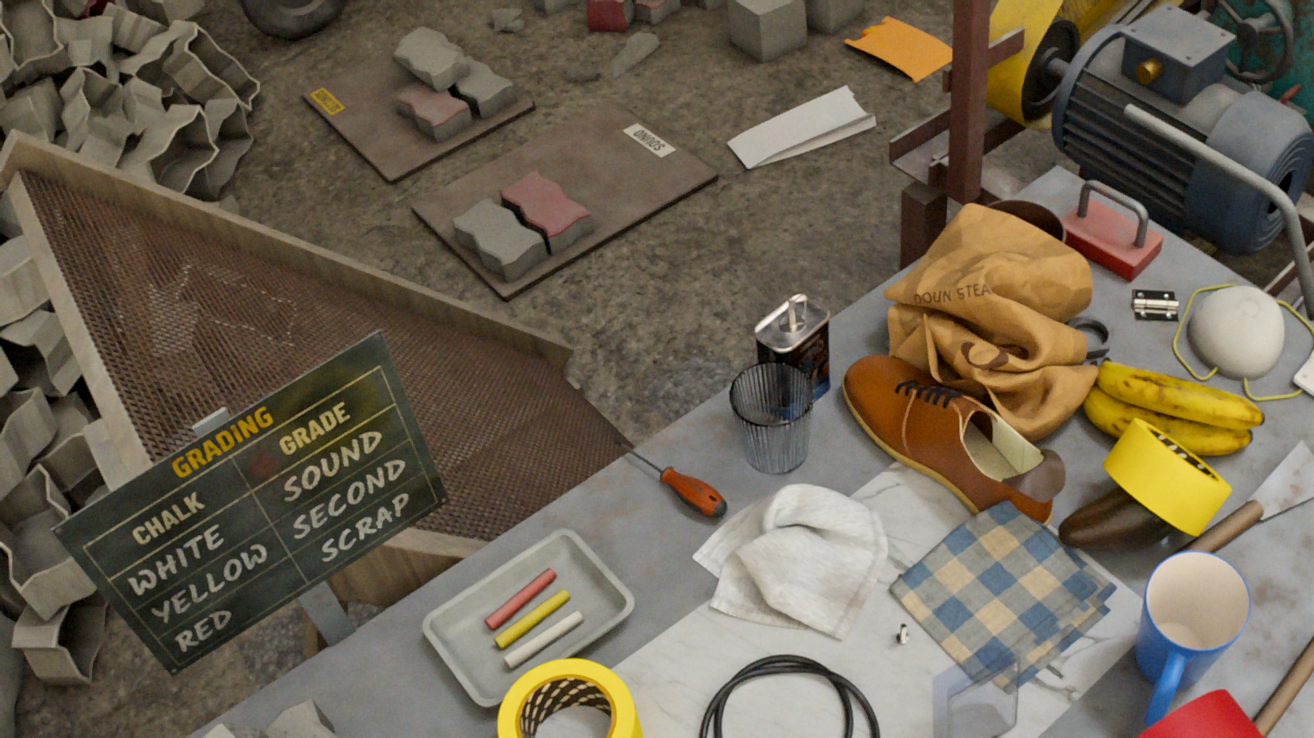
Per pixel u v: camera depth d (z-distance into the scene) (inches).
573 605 42.29
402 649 41.82
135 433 42.11
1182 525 38.26
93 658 79.20
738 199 106.93
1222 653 34.01
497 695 39.95
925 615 40.01
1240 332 45.02
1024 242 46.79
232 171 120.89
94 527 32.55
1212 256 94.78
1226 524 40.02
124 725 75.68
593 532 44.55
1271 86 75.92
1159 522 38.91
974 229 48.08
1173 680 33.40
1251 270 93.07
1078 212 51.92
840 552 42.41
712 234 103.99
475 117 120.23
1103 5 79.80
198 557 35.78
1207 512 38.36
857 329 50.21
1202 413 41.61
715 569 42.69
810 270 99.31
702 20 129.79
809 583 41.13
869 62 120.21
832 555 42.28
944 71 67.21
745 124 114.87
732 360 93.24
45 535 81.04
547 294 101.17
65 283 49.26
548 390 83.25
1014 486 39.49
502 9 133.50
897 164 79.26
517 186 107.10
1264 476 42.08
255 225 69.79
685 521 44.41
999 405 42.79
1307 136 60.94
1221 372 45.78
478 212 105.16
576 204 104.17
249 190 118.21
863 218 103.14
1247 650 37.21
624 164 111.33
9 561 74.63
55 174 58.71
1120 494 39.80
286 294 66.91
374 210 112.70
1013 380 43.42
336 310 69.86
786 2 119.21
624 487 45.88
